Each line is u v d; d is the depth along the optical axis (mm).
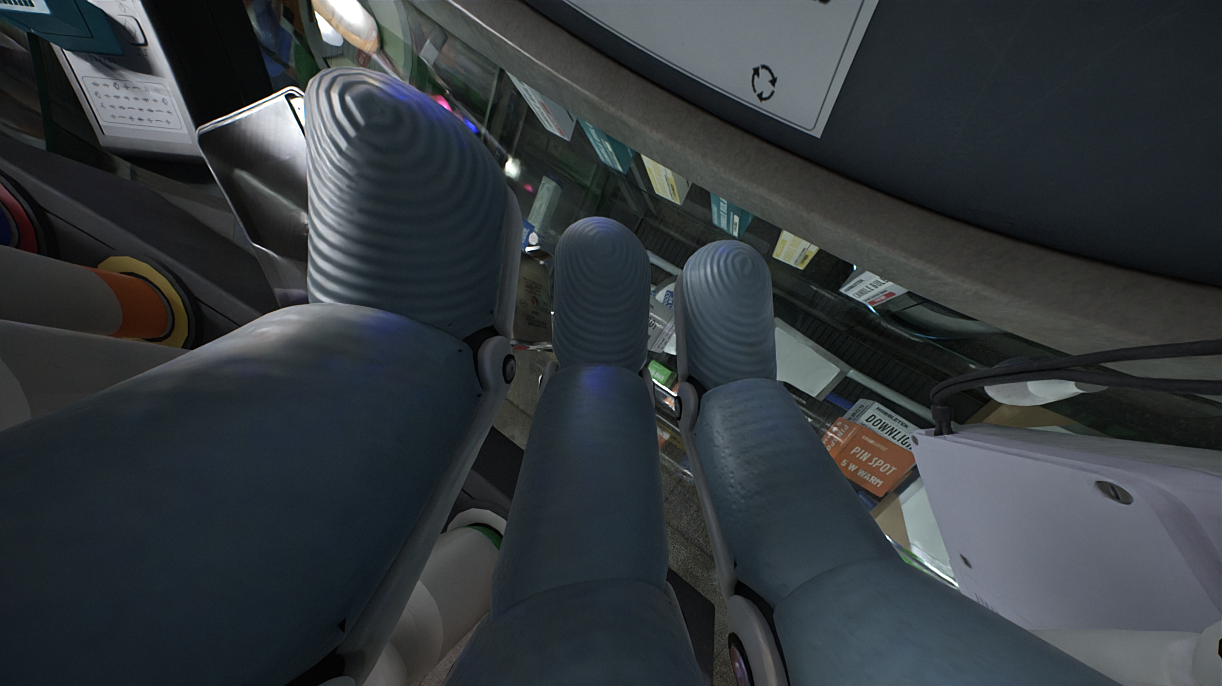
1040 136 67
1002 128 68
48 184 177
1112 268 85
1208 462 59
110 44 165
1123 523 59
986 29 59
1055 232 82
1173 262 79
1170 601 59
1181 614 58
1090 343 92
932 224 92
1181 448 65
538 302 142
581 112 130
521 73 135
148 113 170
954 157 76
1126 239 78
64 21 159
